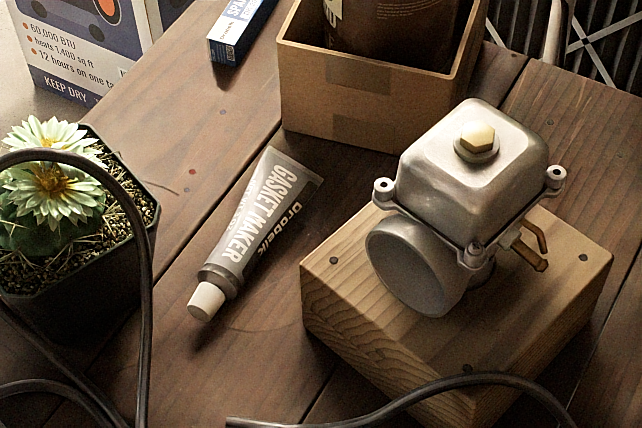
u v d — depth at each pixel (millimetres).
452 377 561
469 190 515
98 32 1866
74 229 597
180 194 749
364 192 747
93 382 656
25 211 568
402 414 638
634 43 1169
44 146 589
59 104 2106
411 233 543
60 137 602
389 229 549
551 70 821
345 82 718
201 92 812
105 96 811
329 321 638
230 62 825
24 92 2129
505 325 589
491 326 589
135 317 685
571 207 736
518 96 804
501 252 621
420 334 586
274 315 684
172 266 710
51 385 645
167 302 692
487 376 559
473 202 513
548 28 1127
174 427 635
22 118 2084
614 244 715
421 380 591
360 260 619
